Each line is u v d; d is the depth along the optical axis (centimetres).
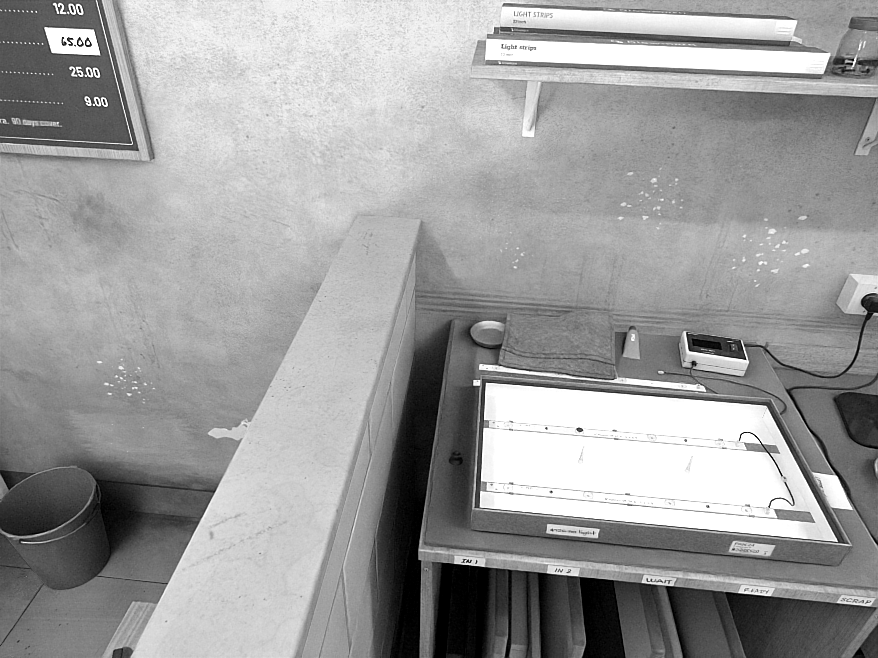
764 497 100.1
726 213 125.4
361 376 86.8
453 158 124.7
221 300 150.0
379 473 106.3
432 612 110.9
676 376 127.6
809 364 140.4
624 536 90.9
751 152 118.3
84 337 161.0
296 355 90.5
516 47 91.6
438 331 148.7
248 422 172.2
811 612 107.3
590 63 92.0
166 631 55.4
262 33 115.1
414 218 132.9
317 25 113.4
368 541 99.7
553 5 98.3
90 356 164.5
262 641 54.9
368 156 126.2
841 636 98.5
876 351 137.5
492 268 137.8
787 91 89.8
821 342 139.9
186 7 113.9
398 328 116.9
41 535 159.3
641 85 91.3
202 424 174.6
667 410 117.4
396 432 126.3
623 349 134.4
